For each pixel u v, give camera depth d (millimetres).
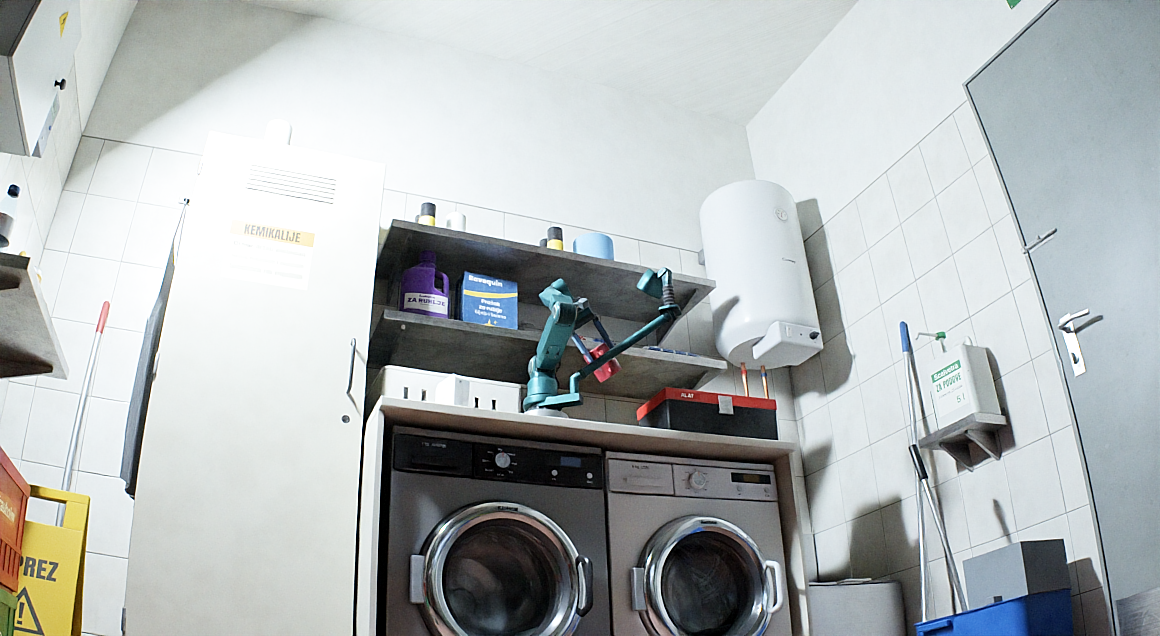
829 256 3424
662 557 2226
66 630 1588
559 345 2366
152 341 2148
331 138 3154
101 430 2308
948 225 2787
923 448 2538
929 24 2978
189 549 1880
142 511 1868
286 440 2118
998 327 2504
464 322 2609
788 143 3830
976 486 2476
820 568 3130
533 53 3710
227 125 2985
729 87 3953
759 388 3455
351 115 3243
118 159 2728
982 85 2687
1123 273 2056
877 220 3163
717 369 2954
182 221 2737
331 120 3193
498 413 2180
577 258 2907
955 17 2839
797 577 2388
